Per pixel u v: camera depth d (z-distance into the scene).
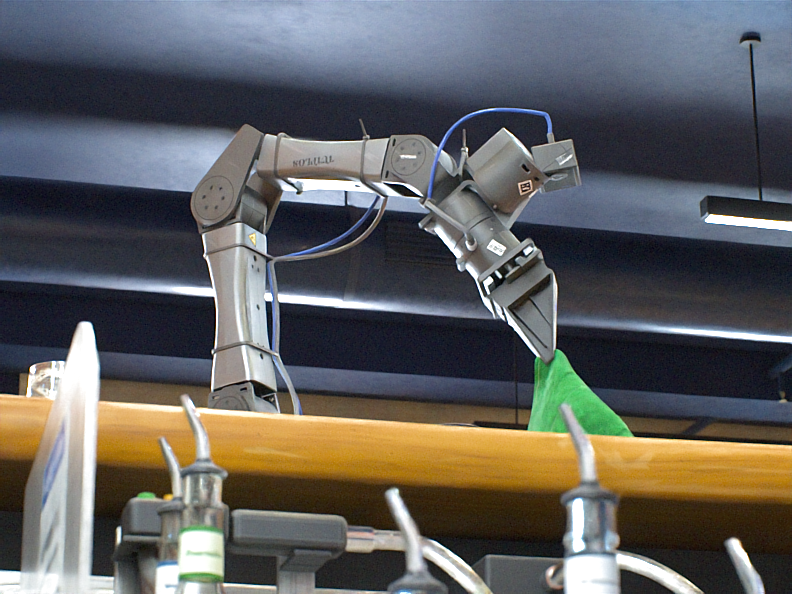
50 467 1.451
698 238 7.363
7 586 1.701
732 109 6.688
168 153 7.036
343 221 6.970
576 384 2.203
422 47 6.278
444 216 2.232
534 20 6.107
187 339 8.459
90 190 6.815
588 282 7.117
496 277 2.256
